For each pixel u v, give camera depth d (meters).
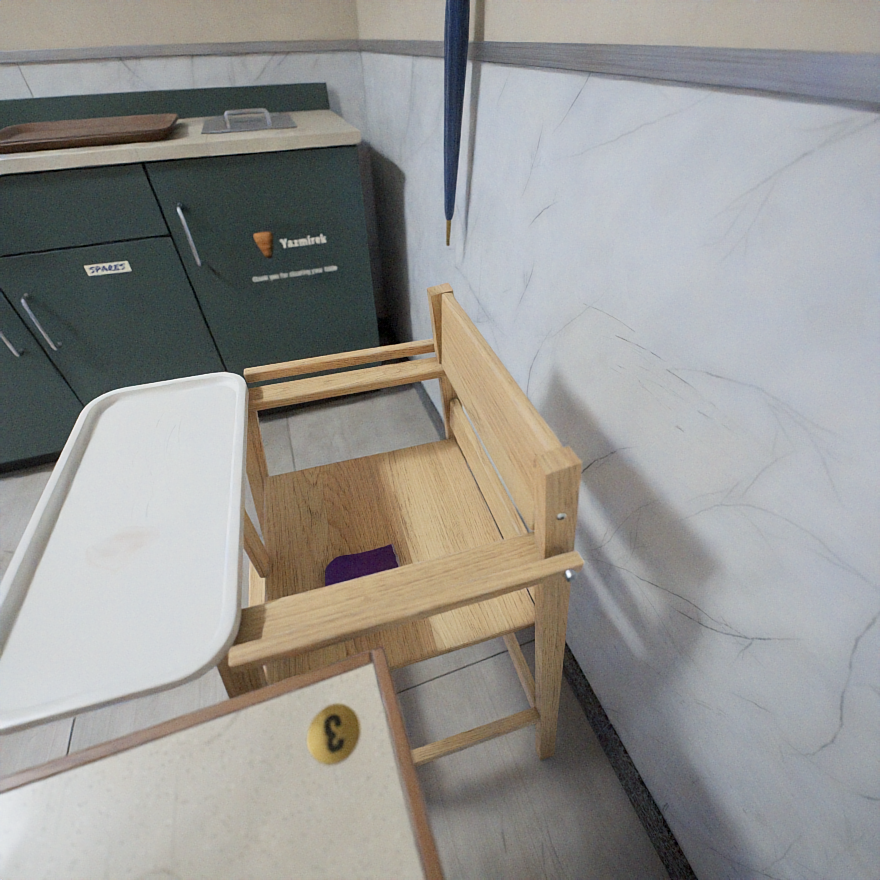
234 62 1.356
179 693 1.003
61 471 0.489
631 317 0.555
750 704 0.516
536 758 0.909
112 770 0.295
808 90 0.314
